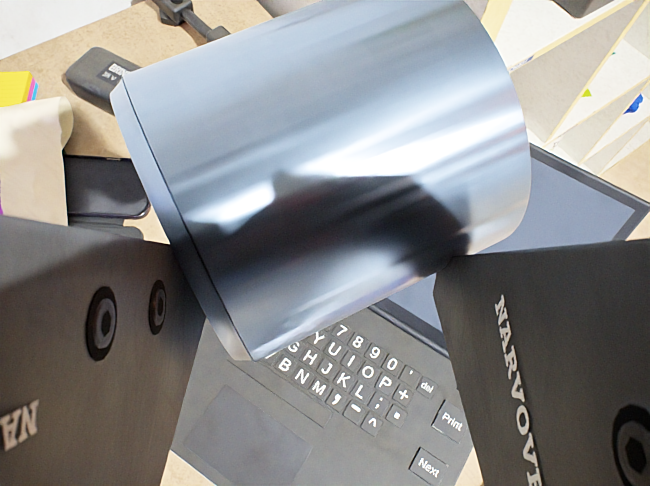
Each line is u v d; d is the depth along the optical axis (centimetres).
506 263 7.8
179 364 9.3
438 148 9.1
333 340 50.8
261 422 47.1
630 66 109.1
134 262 6.8
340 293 9.8
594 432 5.2
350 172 8.8
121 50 69.9
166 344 8.5
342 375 49.2
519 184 10.0
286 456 45.9
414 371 49.7
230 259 8.5
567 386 5.8
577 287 5.7
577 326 5.6
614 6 64.7
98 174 60.0
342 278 9.5
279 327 9.7
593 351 5.3
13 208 55.8
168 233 8.4
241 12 74.2
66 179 59.5
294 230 8.7
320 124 8.7
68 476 5.1
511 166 9.7
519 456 7.1
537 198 41.4
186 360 9.9
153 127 8.6
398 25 9.4
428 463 45.9
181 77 9.2
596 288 5.3
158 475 8.2
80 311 5.3
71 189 58.9
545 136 97.5
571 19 63.1
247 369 49.2
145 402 7.5
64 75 67.4
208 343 50.3
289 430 46.9
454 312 10.5
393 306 51.3
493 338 8.2
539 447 6.5
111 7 79.0
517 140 9.6
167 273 8.4
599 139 130.9
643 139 190.5
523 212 10.7
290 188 8.6
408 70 9.1
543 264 6.5
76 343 5.2
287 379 49.0
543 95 93.1
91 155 61.9
